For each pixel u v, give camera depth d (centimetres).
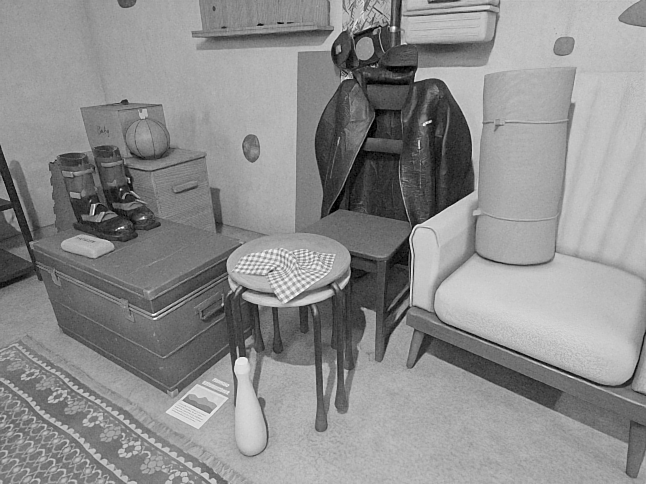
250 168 260.4
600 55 148.1
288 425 131.9
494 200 134.7
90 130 211.1
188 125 276.7
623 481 112.2
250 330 173.5
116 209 179.7
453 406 137.3
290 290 109.9
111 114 197.3
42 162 288.1
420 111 148.7
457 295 127.8
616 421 130.2
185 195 208.3
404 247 154.8
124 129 198.6
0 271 214.9
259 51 225.3
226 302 122.9
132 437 128.3
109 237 161.3
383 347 156.9
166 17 252.7
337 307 117.1
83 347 170.4
